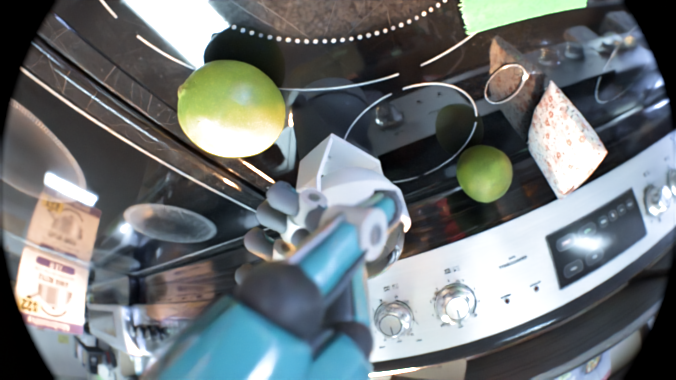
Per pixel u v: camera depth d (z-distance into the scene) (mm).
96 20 68
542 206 255
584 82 171
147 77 117
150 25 89
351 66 151
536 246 245
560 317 202
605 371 274
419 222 359
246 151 126
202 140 109
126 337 466
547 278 227
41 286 299
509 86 180
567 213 233
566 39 125
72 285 412
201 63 124
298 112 181
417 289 299
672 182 129
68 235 275
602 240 197
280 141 206
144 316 478
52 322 290
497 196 229
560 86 179
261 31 117
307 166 210
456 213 338
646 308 241
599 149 126
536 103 203
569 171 171
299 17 114
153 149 173
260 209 79
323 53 139
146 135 158
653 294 258
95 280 652
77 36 68
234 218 324
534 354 484
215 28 107
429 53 147
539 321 215
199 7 92
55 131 112
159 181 216
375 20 122
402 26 127
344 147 221
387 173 288
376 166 258
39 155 119
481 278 268
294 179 264
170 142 175
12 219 173
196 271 472
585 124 138
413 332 284
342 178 184
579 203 227
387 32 131
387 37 134
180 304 419
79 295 425
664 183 144
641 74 140
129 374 1140
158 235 335
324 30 125
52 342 1949
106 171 178
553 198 269
